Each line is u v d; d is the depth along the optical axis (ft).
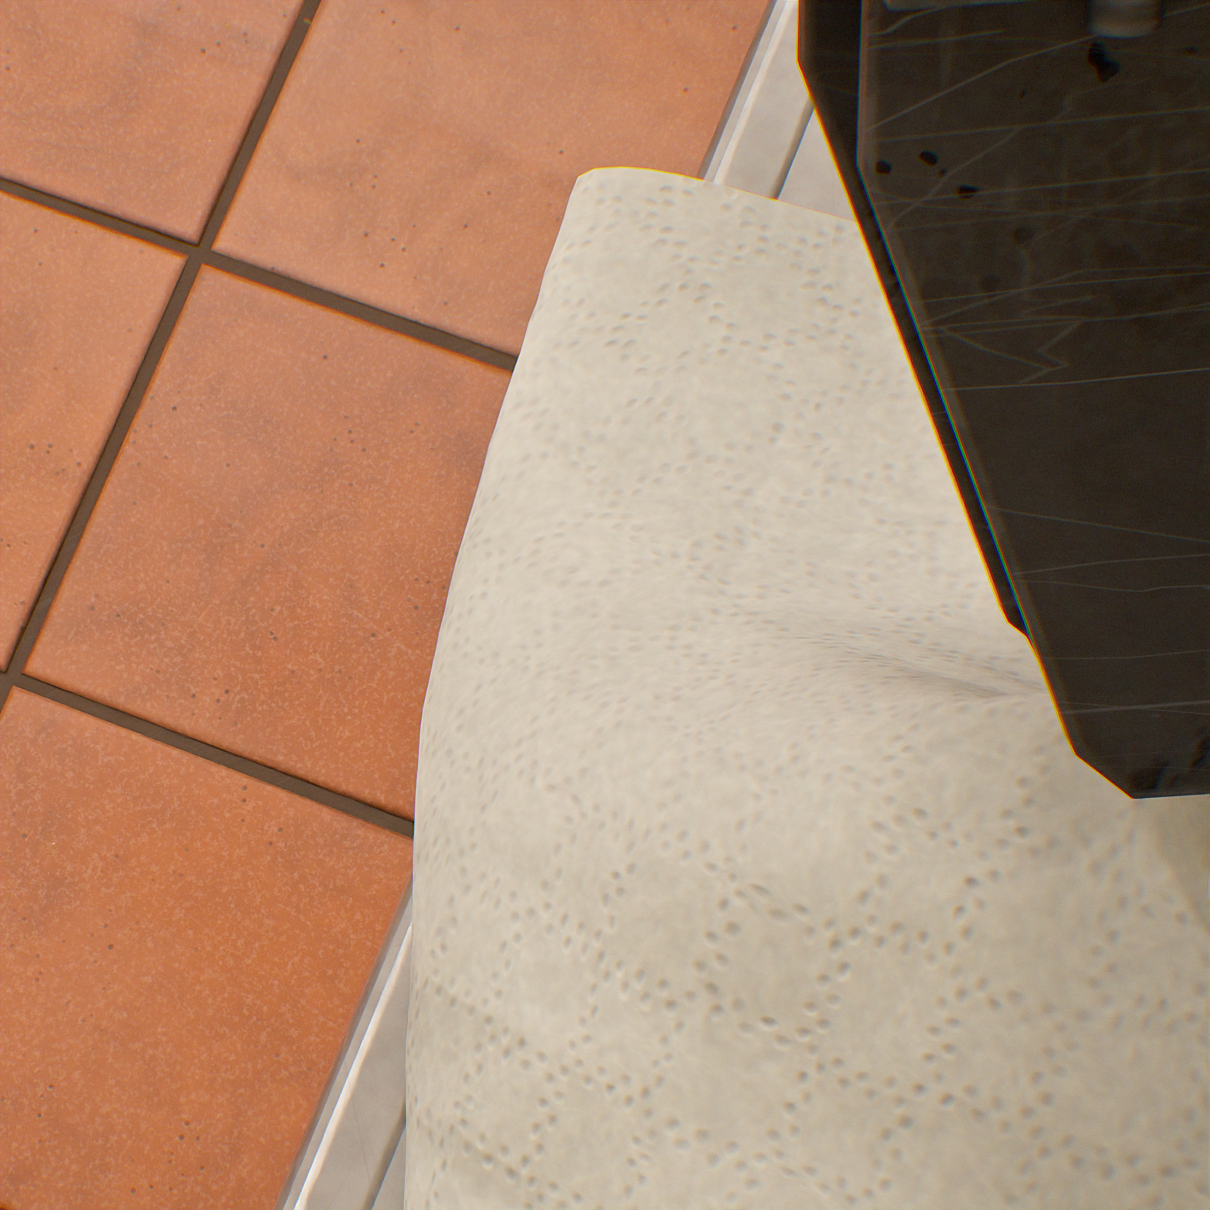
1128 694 0.825
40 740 4.258
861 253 1.230
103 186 4.478
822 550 1.135
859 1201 0.958
